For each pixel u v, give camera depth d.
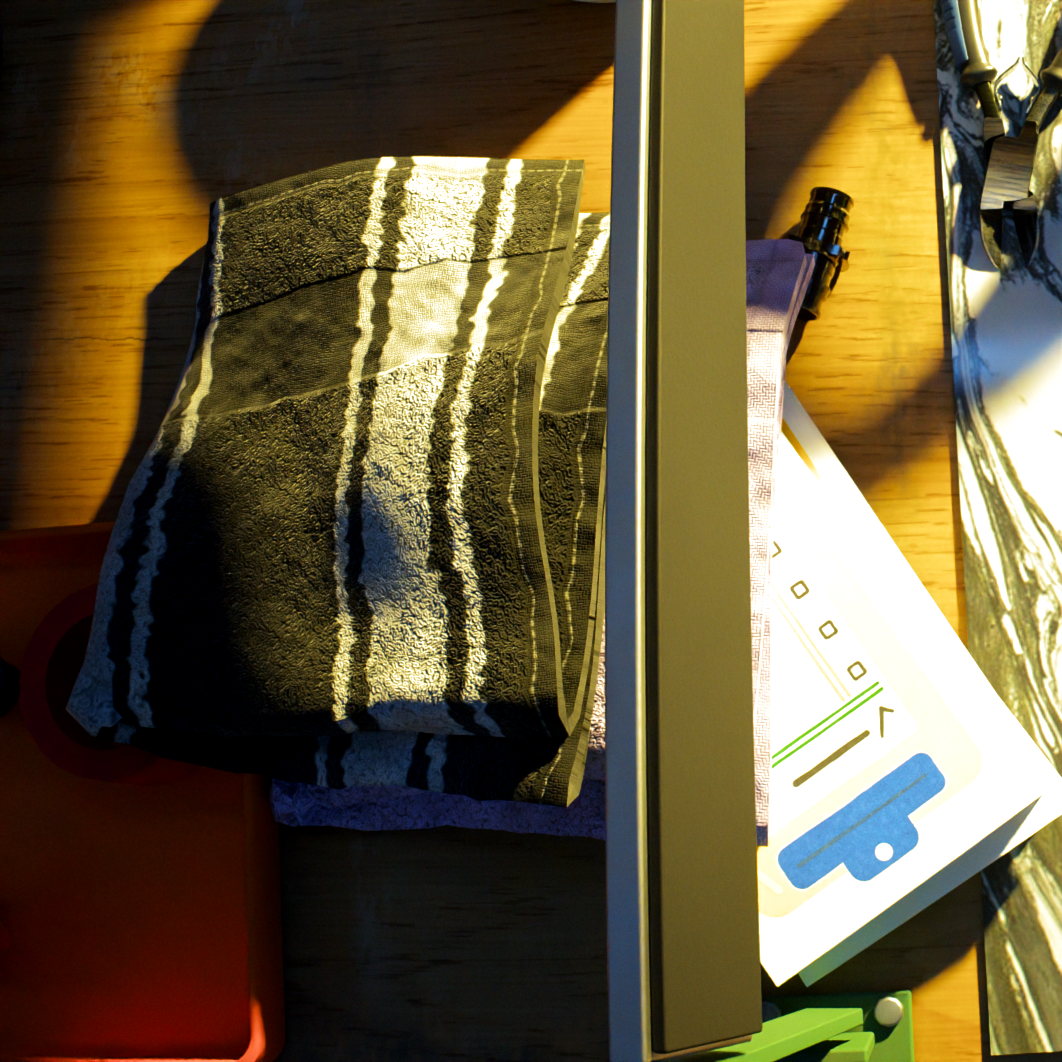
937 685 0.412
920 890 0.404
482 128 0.494
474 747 0.385
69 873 0.416
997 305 0.474
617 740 0.290
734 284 0.348
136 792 0.424
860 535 0.434
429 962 0.413
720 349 0.337
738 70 0.367
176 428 0.435
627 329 0.315
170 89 0.498
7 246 0.480
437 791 0.386
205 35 0.504
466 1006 0.410
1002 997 0.411
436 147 0.491
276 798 0.409
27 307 0.473
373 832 0.424
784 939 0.391
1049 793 0.411
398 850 0.423
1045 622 0.444
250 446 0.427
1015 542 0.451
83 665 0.389
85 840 0.419
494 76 0.499
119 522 0.413
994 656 0.441
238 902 0.414
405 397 0.414
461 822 0.414
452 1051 0.406
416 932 0.416
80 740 0.407
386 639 0.391
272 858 0.413
